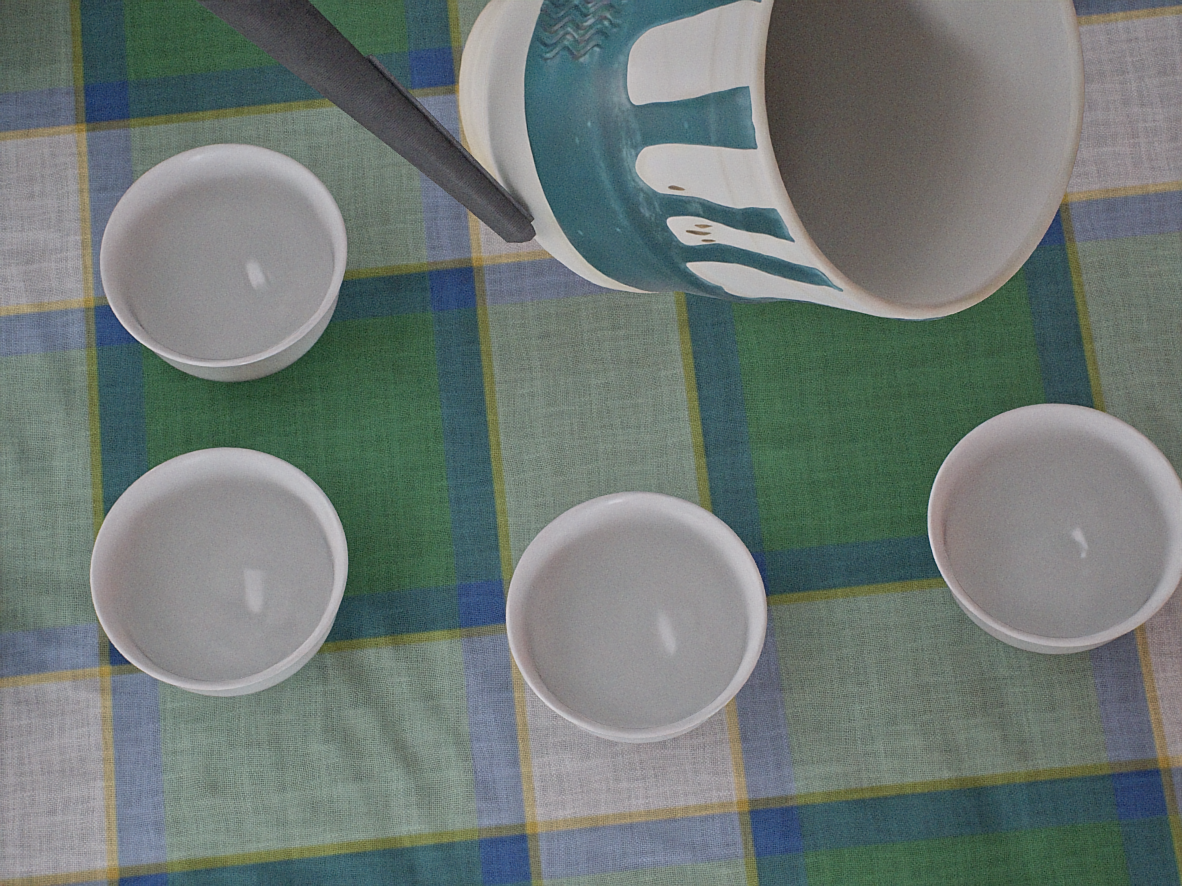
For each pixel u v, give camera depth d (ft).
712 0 1.657
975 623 2.737
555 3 1.782
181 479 2.777
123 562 2.778
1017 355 2.947
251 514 2.839
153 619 2.818
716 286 1.777
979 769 2.796
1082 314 2.960
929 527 2.708
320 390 2.964
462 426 2.944
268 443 2.946
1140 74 3.053
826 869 2.768
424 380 2.963
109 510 2.927
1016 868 2.761
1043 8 1.784
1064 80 1.787
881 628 2.850
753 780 2.801
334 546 2.737
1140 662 2.828
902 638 2.846
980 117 1.826
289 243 2.958
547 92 1.771
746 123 1.629
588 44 1.740
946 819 2.780
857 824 2.782
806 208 1.900
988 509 2.828
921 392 2.937
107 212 3.046
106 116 3.086
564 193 1.789
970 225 1.799
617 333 2.973
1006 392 2.933
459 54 3.095
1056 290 2.970
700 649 2.804
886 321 2.966
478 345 2.975
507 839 2.791
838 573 2.872
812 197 1.902
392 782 2.815
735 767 2.807
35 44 3.120
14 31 3.126
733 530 2.892
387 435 2.944
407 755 2.824
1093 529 2.829
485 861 2.784
